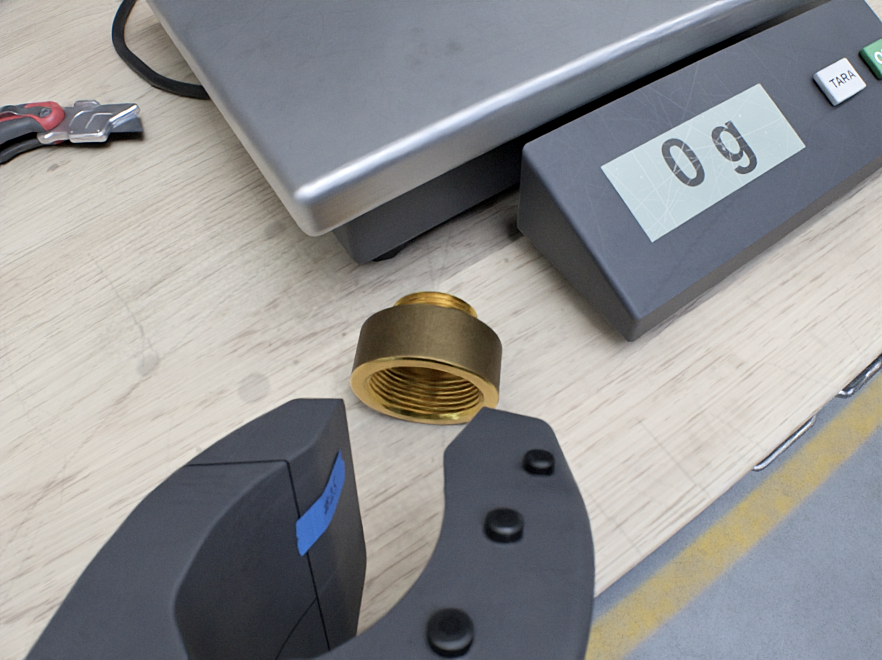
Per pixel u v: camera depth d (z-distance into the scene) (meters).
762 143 0.246
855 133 0.259
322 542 0.127
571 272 0.241
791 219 0.243
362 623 0.193
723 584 0.996
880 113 0.265
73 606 0.077
